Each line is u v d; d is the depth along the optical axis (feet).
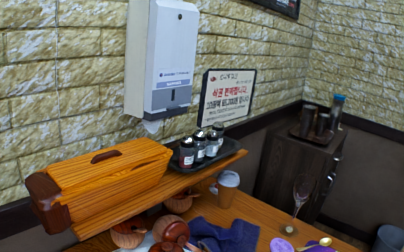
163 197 1.916
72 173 1.505
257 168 5.133
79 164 1.615
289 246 2.302
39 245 1.896
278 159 4.739
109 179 1.570
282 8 3.852
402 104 4.506
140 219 2.188
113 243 2.183
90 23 1.758
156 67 1.896
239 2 3.088
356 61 5.017
